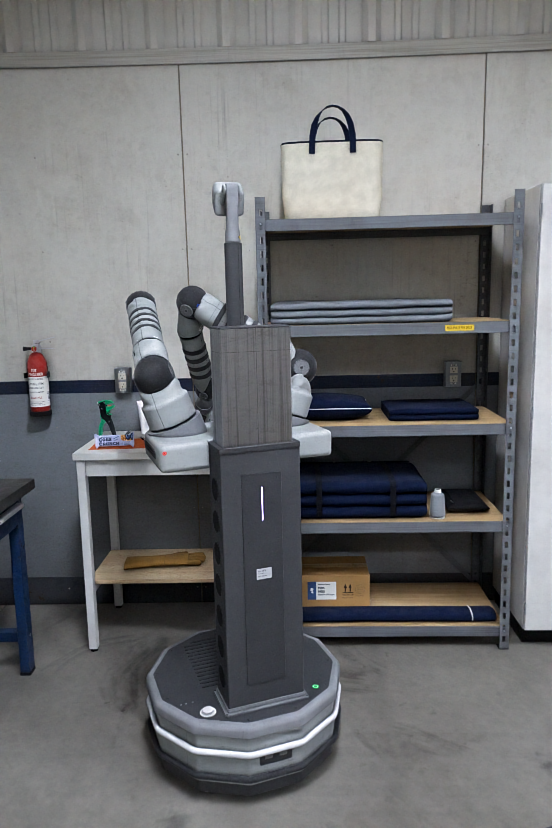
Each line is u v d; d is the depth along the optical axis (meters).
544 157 2.935
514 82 2.888
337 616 2.867
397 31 2.872
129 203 3.014
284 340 1.891
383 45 2.867
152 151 2.975
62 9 2.901
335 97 2.917
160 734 2.061
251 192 2.992
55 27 2.907
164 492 3.234
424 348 3.085
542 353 2.620
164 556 3.023
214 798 2.029
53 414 3.185
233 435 1.881
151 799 2.032
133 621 3.143
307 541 3.255
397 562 3.260
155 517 3.256
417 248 3.012
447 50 2.863
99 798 2.043
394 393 3.123
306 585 3.002
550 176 2.947
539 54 2.868
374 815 1.950
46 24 2.912
